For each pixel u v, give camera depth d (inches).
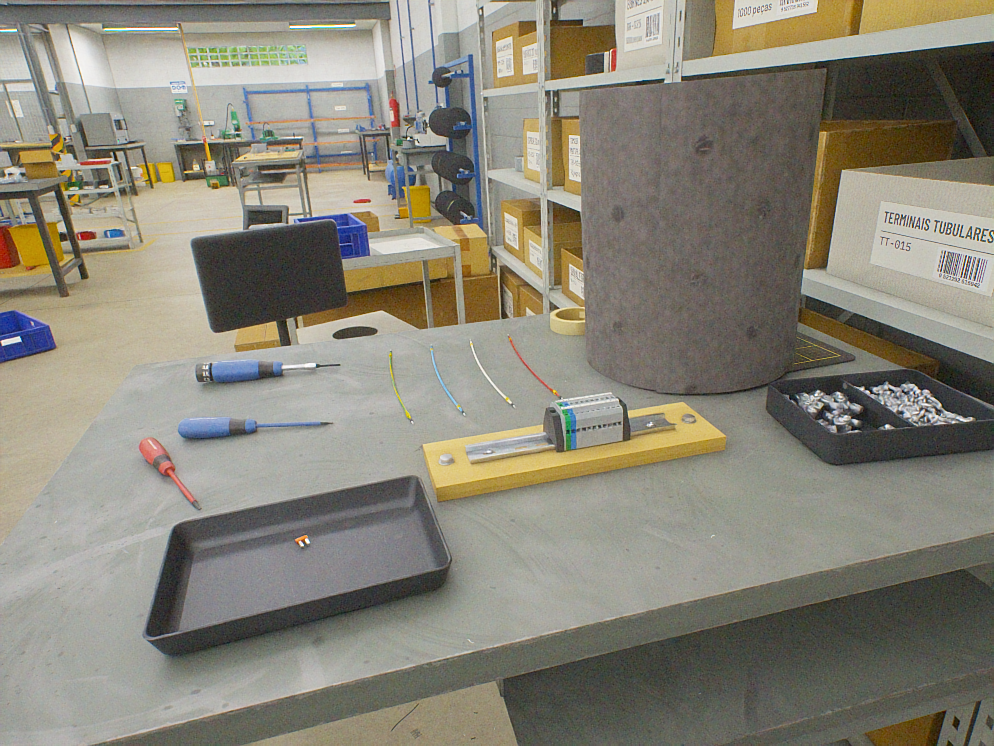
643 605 21.08
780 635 29.91
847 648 29.08
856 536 23.82
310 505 25.95
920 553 23.14
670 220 32.11
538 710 26.84
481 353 43.19
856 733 27.51
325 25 498.08
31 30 487.85
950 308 37.33
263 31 545.15
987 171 46.44
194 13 402.28
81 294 203.69
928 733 42.06
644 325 35.15
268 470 30.30
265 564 23.72
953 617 30.51
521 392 37.03
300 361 43.47
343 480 29.13
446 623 20.77
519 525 25.37
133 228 324.79
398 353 43.97
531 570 22.91
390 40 449.04
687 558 23.10
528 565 23.16
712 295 33.21
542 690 27.73
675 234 32.30
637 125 31.49
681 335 34.25
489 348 44.00
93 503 28.46
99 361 145.60
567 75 96.38
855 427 31.03
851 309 42.38
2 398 128.42
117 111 531.29
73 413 120.07
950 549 23.46
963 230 35.93
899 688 27.09
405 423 34.11
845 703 26.53
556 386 37.57
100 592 23.06
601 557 23.37
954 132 48.17
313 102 573.95
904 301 39.99
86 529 26.67
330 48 562.46
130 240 270.20
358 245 84.63
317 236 66.30
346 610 21.20
